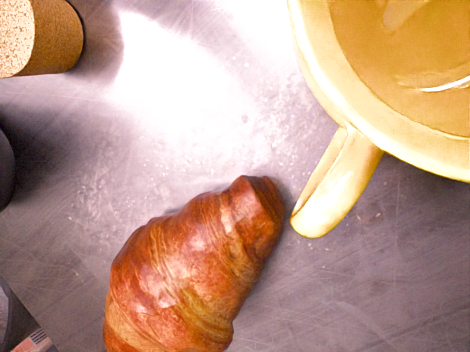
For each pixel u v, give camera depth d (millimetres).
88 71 202
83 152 216
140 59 192
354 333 196
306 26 78
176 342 167
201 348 170
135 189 212
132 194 214
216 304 173
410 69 150
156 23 185
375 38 151
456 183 165
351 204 94
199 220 170
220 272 166
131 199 215
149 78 193
